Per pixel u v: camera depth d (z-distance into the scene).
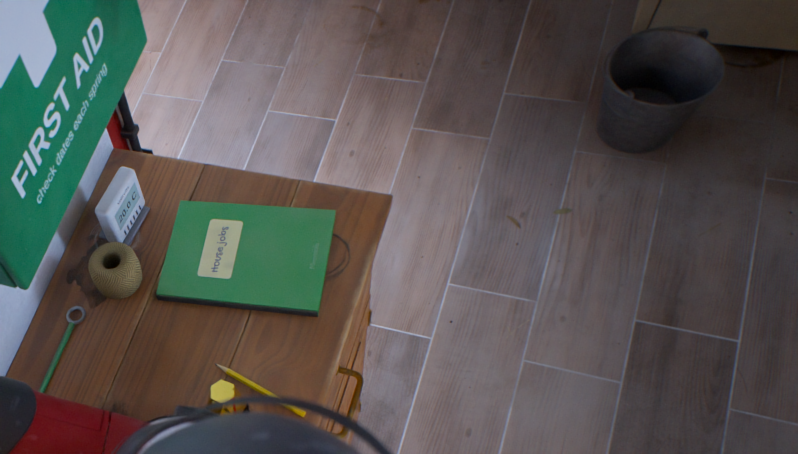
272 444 0.240
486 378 1.779
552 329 1.788
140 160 1.151
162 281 1.041
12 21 0.645
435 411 1.777
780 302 1.691
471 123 2.060
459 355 1.816
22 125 0.700
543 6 2.155
